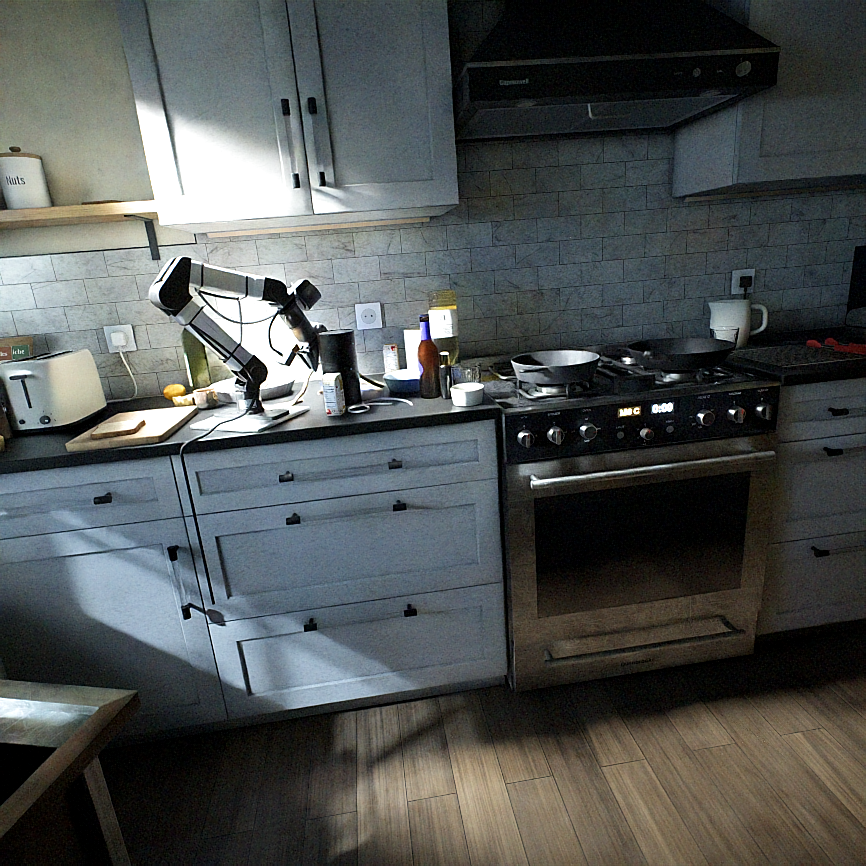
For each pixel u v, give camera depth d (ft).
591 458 4.883
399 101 4.821
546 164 6.157
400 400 5.150
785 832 4.214
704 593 5.430
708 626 5.584
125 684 5.040
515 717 5.445
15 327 5.923
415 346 5.958
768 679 5.661
